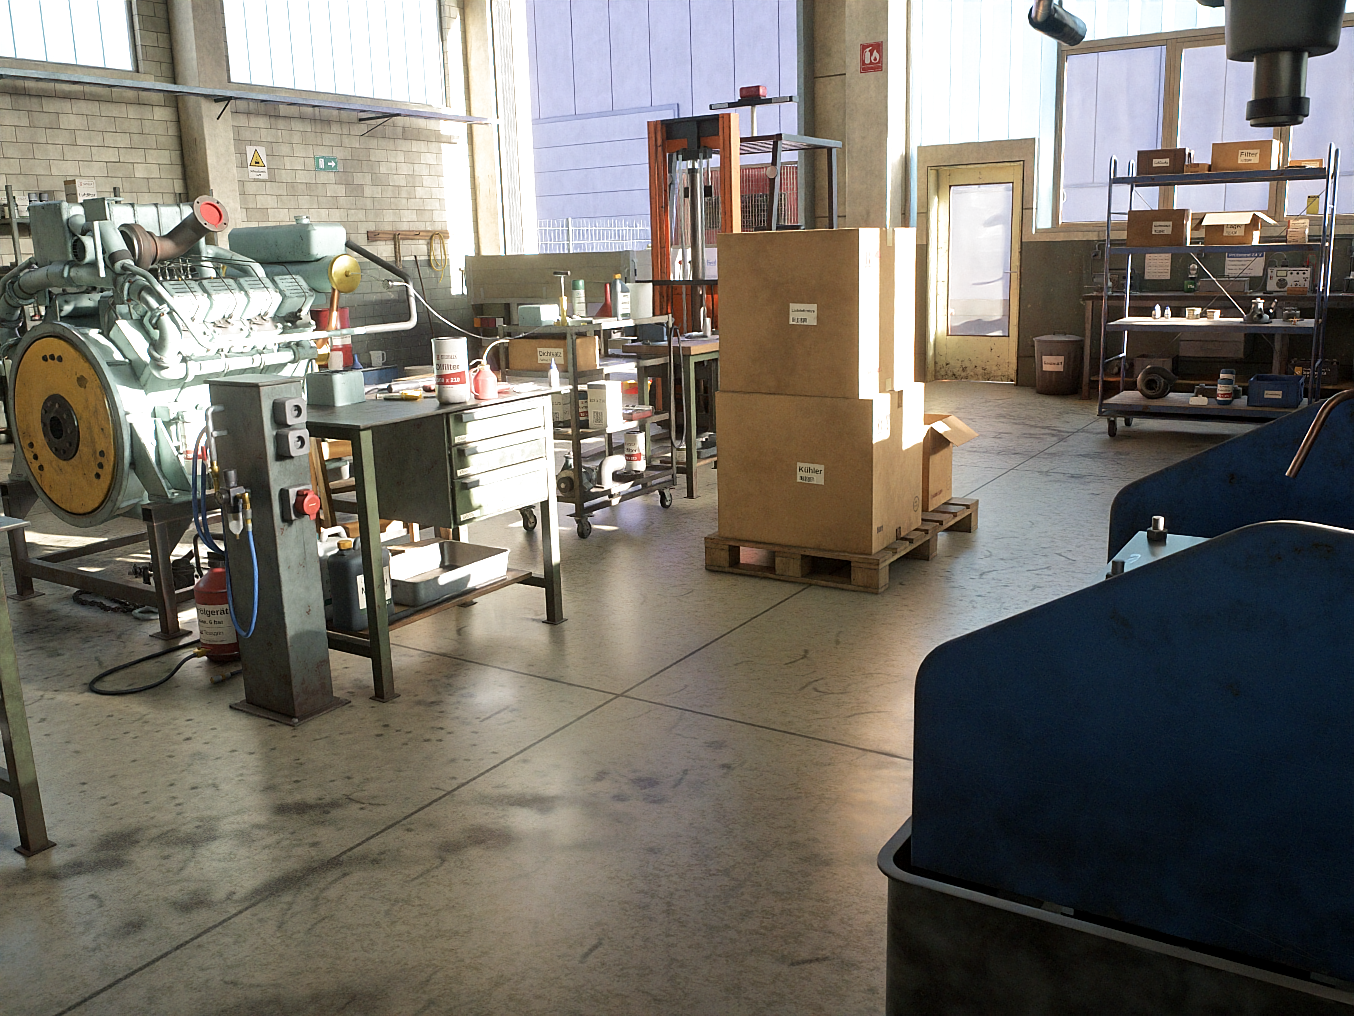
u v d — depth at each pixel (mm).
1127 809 854
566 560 5136
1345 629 749
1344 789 768
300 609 3405
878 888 2441
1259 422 7248
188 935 2339
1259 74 998
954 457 7290
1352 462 1333
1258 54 994
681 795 2890
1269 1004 826
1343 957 789
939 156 10690
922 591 4516
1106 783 859
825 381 4475
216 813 2863
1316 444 1350
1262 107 995
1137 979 878
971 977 958
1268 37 964
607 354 6151
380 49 12161
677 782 2962
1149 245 7578
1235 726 799
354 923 2369
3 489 4725
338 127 11676
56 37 9284
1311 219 9207
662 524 5753
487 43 12905
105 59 9652
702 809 2814
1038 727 879
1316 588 753
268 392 3237
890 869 981
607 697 3543
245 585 3432
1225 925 830
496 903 2430
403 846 2678
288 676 3406
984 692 898
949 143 10718
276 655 3418
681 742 3202
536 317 5423
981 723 905
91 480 4334
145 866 2615
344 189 11821
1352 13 8759
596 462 7502
